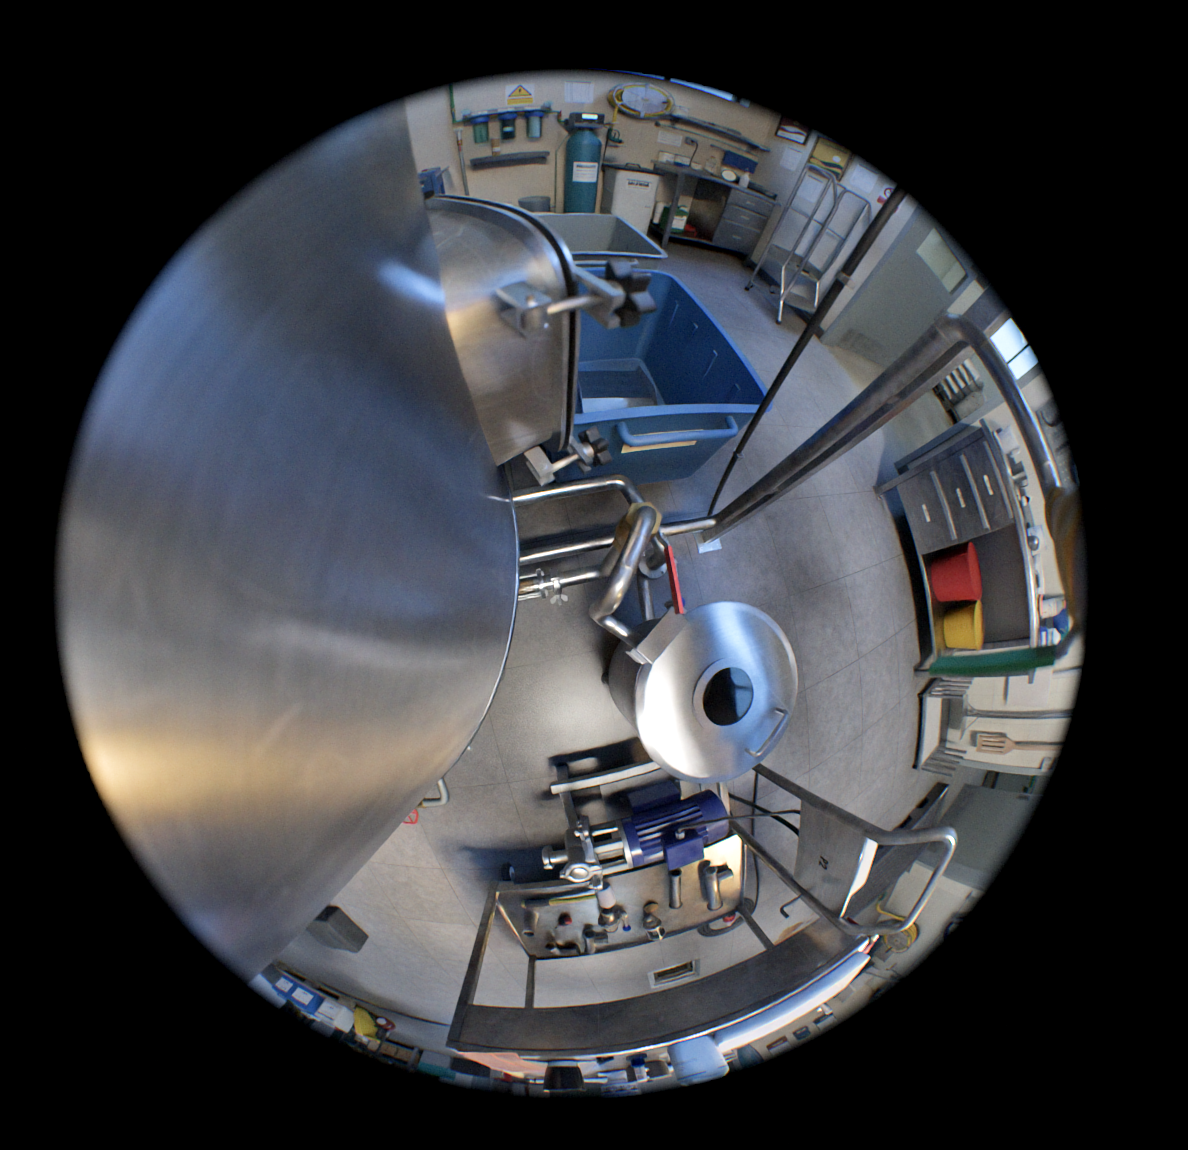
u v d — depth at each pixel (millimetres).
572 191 1044
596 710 984
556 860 607
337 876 102
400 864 830
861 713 997
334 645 98
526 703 979
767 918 785
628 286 159
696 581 1066
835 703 1004
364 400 90
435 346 146
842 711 998
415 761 208
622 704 610
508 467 1010
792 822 908
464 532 240
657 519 407
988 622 643
